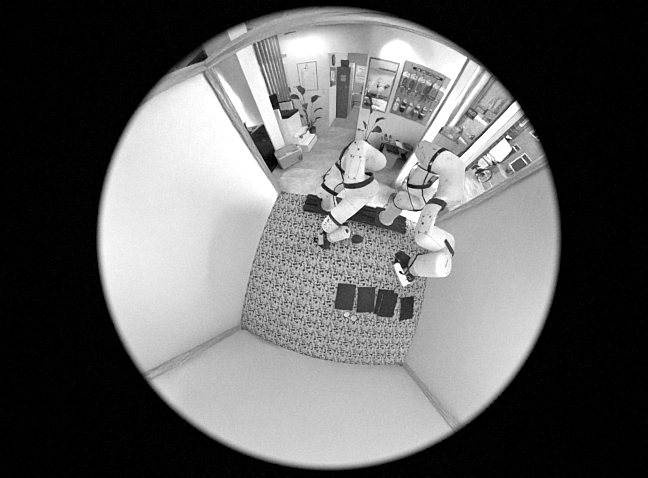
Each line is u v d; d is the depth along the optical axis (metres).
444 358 0.284
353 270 0.766
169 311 0.177
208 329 0.355
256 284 0.743
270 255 0.804
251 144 0.444
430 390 0.219
